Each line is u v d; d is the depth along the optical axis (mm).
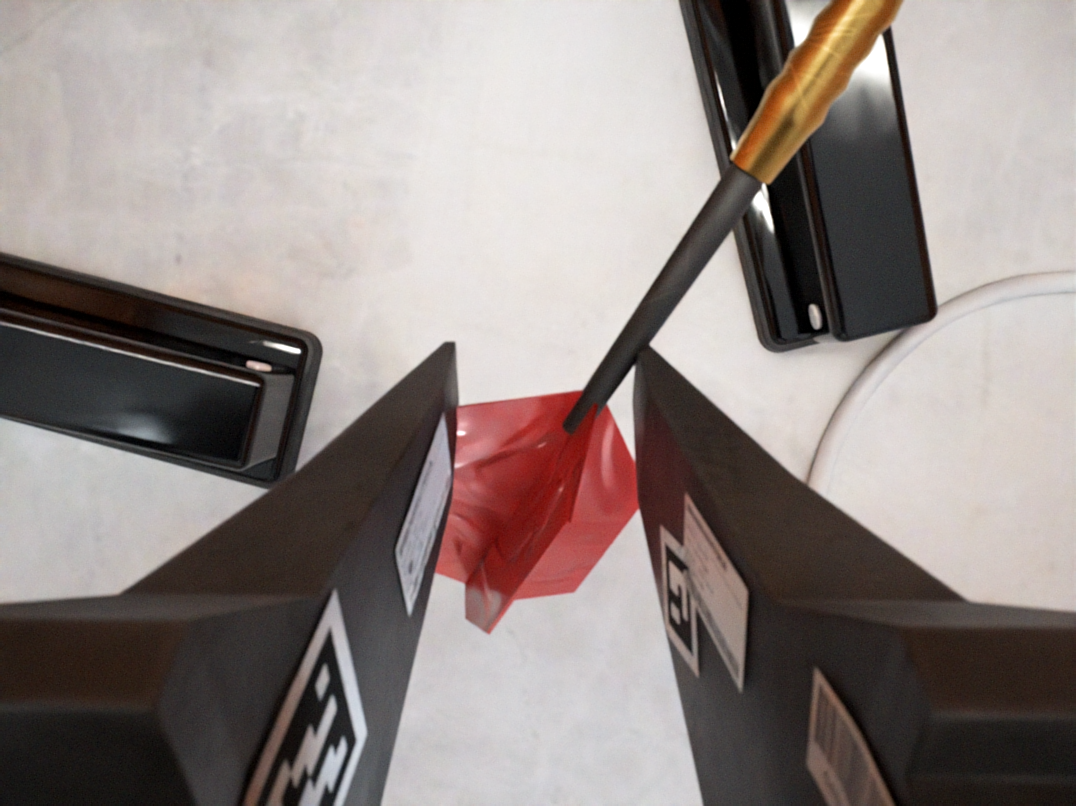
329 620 77
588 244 282
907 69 273
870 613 62
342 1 281
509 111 280
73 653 51
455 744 295
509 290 284
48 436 296
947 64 272
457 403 127
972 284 276
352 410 290
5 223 292
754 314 277
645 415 113
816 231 232
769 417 282
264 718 66
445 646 293
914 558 282
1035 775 52
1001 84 271
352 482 90
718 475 92
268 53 283
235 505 294
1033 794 51
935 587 76
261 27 283
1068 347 275
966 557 282
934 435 280
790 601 72
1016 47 270
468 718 294
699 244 114
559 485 124
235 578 76
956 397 278
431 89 281
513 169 281
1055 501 279
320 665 75
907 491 281
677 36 276
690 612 98
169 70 285
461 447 129
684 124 277
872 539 82
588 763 293
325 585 76
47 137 289
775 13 221
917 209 229
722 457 95
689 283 117
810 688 67
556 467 128
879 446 281
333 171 285
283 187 286
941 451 280
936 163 274
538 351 285
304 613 71
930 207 275
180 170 287
